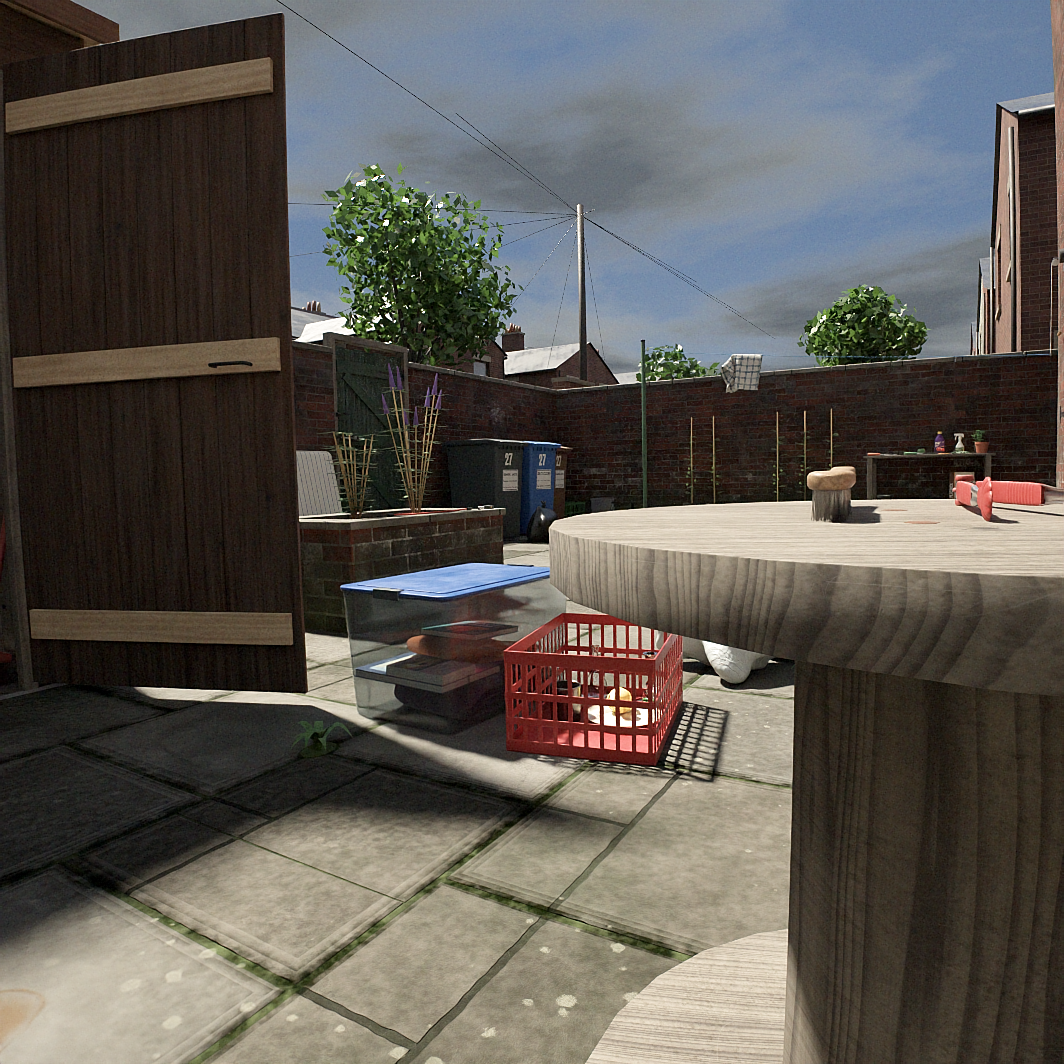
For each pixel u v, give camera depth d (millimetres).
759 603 296
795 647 285
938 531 403
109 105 1978
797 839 559
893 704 448
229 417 2015
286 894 1090
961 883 418
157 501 2070
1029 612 230
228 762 1628
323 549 3055
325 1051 774
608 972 902
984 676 239
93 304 2054
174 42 1955
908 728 440
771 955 865
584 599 417
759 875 1116
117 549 2105
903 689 442
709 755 1615
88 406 2082
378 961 932
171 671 2107
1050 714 386
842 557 291
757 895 1061
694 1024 756
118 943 963
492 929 999
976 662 240
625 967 911
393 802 1412
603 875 1132
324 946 963
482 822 1323
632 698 1570
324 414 6414
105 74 1994
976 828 412
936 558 280
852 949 483
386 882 1123
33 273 2078
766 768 1531
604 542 390
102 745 1735
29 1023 804
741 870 1133
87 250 2044
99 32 2210
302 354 6178
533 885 1109
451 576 2061
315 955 943
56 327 2079
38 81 2029
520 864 1172
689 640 2318
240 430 2013
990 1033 412
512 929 998
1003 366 7341
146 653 2115
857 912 478
